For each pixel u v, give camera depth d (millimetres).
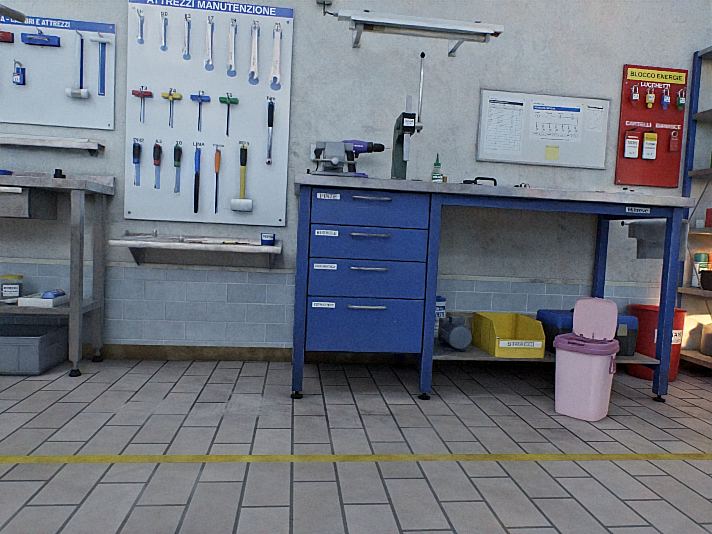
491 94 2753
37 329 2525
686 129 2910
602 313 2141
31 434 1649
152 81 2539
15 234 2532
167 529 1168
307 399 2127
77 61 2466
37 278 2552
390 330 2162
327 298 2122
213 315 2664
